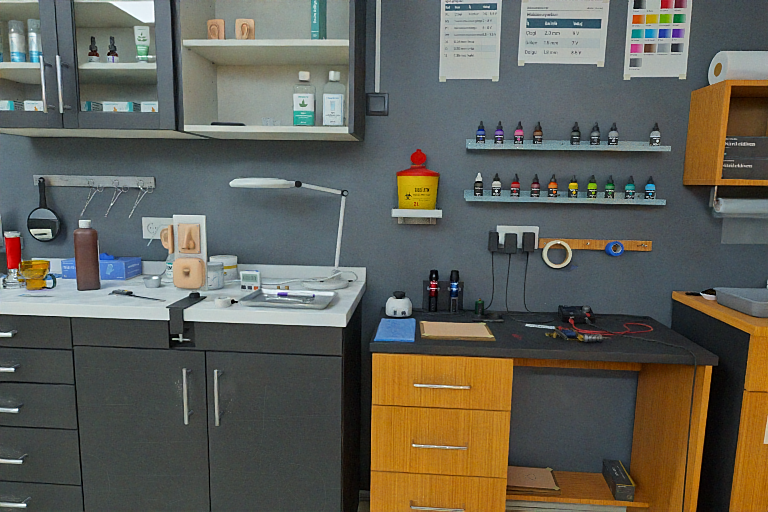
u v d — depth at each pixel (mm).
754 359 1442
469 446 1550
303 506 1582
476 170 1893
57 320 1553
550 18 1803
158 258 2025
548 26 1807
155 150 1966
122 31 1893
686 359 1474
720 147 1626
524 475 1933
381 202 1934
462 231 1928
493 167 1888
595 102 1832
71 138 1983
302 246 1978
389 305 1826
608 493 1866
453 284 1871
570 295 1933
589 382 1974
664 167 1846
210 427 1567
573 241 1893
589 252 1906
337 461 1553
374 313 1995
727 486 1533
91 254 1696
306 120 1701
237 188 1965
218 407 1512
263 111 1898
